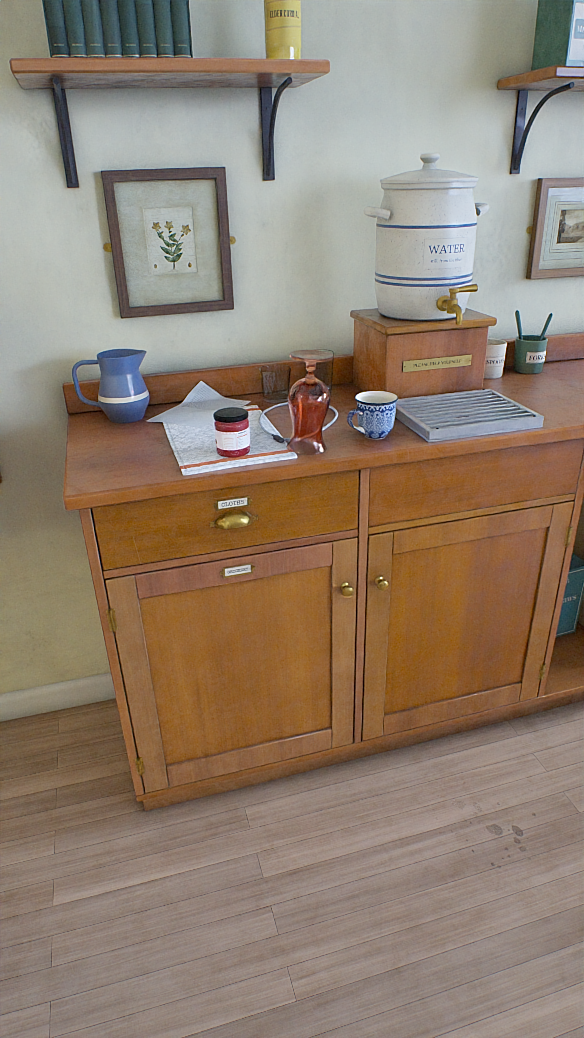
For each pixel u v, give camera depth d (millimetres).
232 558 1289
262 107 1375
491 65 1469
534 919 1316
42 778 1671
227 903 1367
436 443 1283
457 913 1334
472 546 1451
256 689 1459
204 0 1272
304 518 1291
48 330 1459
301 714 1531
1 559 1662
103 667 1889
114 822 1550
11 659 1795
